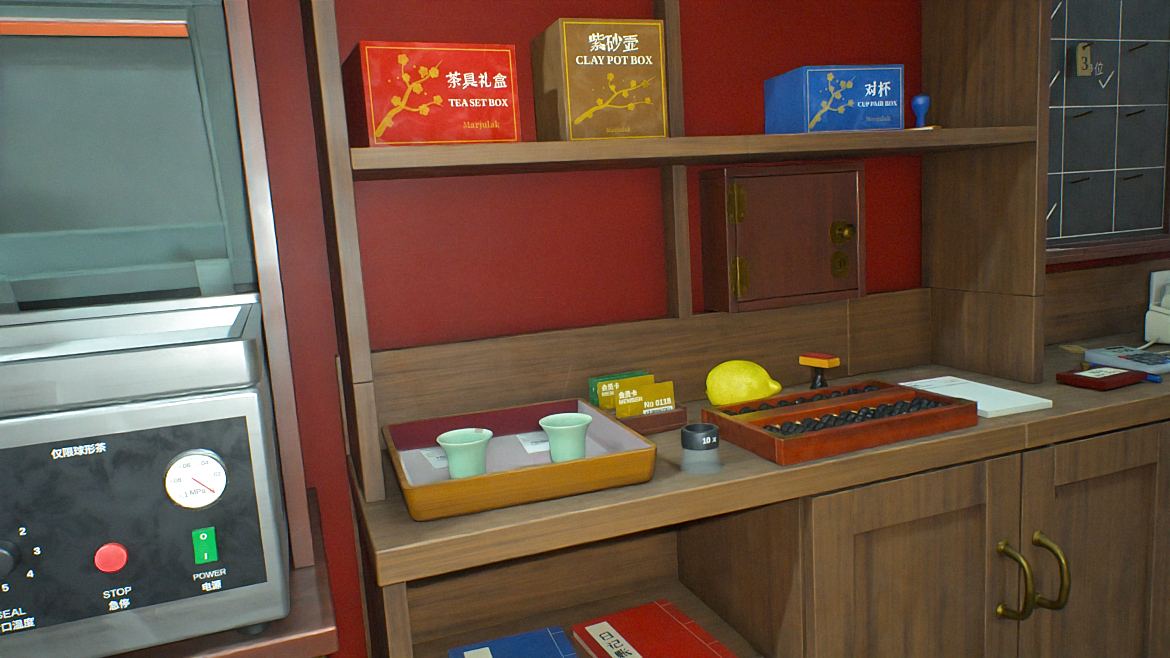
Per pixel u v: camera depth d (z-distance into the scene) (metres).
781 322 1.241
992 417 1.018
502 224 1.091
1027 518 1.012
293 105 0.982
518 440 1.030
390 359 1.038
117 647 0.619
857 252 1.209
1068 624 1.074
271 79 0.970
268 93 0.971
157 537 0.619
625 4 1.115
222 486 0.628
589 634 1.066
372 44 0.827
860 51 1.259
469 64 0.871
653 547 1.218
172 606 0.629
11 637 0.593
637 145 0.910
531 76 1.081
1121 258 1.517
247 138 0.731
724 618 1.110
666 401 1.059
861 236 1.206
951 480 0.959
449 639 1.108
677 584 1.226
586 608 1.170
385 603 0.755
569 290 1.136
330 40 0.784
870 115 1.067
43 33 0.699
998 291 1.208
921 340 1.342
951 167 1.266
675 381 1.188
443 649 1.083
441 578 1.105
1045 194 1.136
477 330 1.096
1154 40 1.460
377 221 1.033
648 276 1.177
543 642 1.053
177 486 0.616
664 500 0.822
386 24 1.008
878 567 0.946
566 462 0.817
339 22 0.989
